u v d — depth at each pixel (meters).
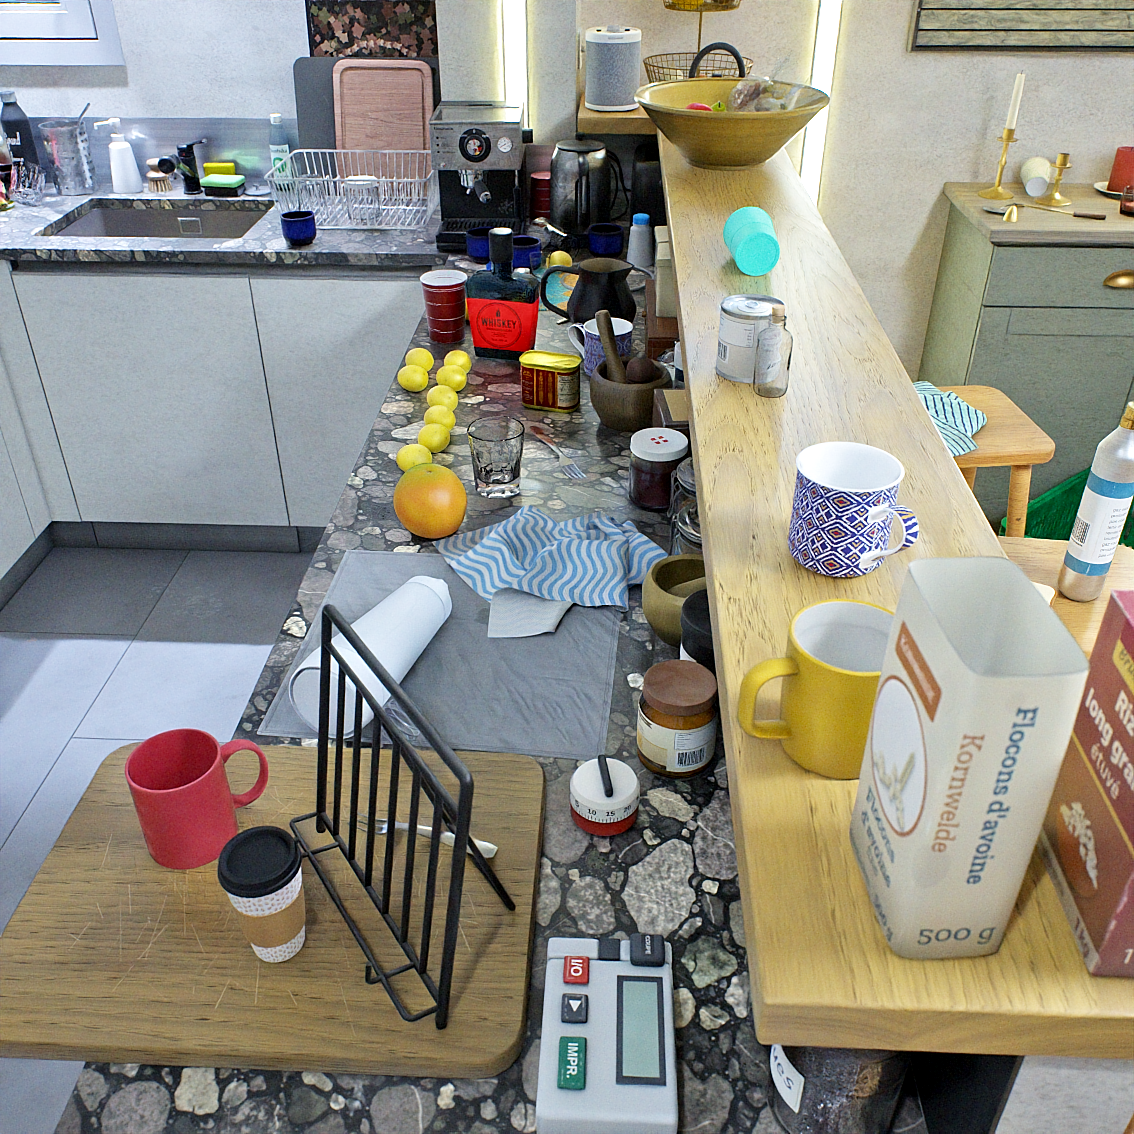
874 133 2.937
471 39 2.603
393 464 1.660
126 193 3.016
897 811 0.576
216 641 2.767
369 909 0.928
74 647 2.747
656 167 2.486
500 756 1.086
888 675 0.584
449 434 1.685
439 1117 0.797
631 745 1.131
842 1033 0.585
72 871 0.964
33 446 2.912
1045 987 0.580
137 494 2.979
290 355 2.731
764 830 0.674
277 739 1.140
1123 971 0.579
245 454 2.894
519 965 0.881
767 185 2.012
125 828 1.007
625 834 1.028
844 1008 0.573
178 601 2.917
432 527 1.434
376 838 0.995
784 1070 0.751
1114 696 0.564
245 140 3.024
